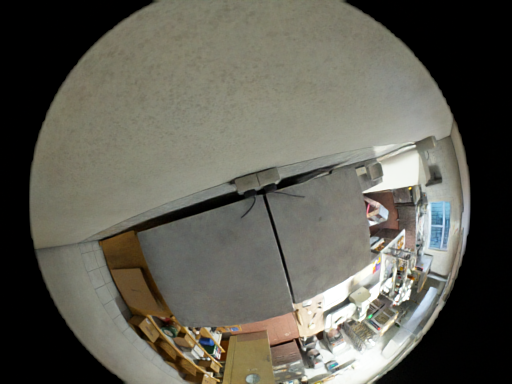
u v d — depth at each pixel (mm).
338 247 624
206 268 571
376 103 108
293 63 63
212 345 1143
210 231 581
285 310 556
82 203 117
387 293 2219
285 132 189
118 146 85
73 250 314
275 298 562
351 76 69
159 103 70
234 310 557
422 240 1584
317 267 619
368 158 845
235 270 571
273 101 112
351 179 645
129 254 648
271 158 305
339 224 631
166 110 81
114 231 561
